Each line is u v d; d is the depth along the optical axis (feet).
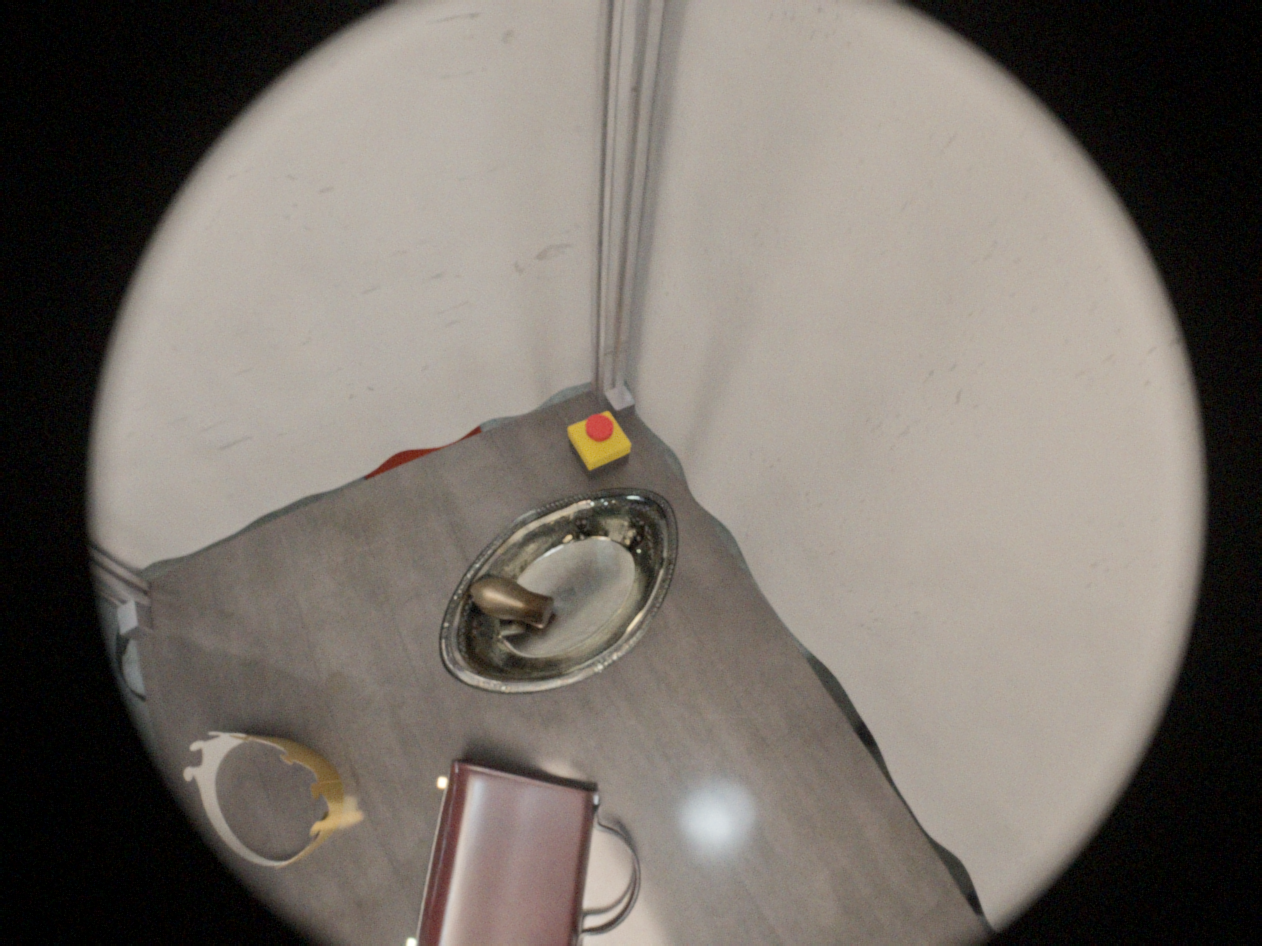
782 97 1.037
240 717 1.712
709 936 1.562
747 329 1.507
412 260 1.560
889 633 1.589
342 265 1.416
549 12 1.147
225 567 1.975
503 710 1.859
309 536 2.089
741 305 1.503
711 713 1.934
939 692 1.483
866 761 1.897
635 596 2.125
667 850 1.689
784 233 1.205
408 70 1.086
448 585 2.062
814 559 1.721
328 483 2.161
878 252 1.035
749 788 1.815
